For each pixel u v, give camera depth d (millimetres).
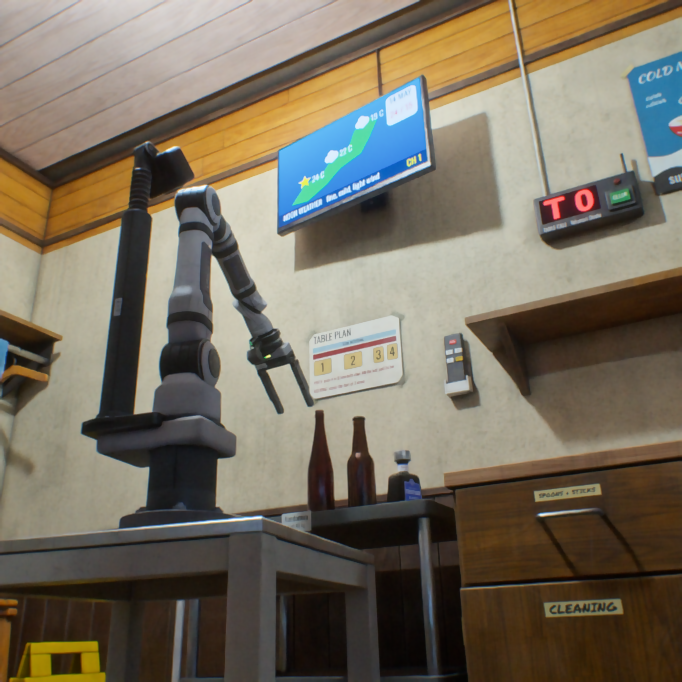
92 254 2806
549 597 1139
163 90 2613
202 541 758
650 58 1920
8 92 2598
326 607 1807
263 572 726
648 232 1751
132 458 1073
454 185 2082
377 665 1047
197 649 1451
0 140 2841
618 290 1522
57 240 2938
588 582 1120
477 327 1681
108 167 2964
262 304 1428
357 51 2458
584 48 2033
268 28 2364
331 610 1797
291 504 1964
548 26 2123
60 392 2602
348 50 2477
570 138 1951
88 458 2411
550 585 1145
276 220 2383
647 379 1628
